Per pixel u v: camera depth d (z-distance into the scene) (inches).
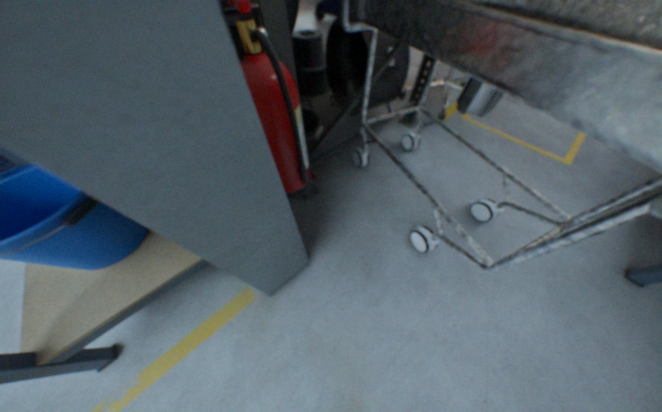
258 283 24.26
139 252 25.70
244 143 11.19
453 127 56.89
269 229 18.45
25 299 22.38
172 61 7.18
